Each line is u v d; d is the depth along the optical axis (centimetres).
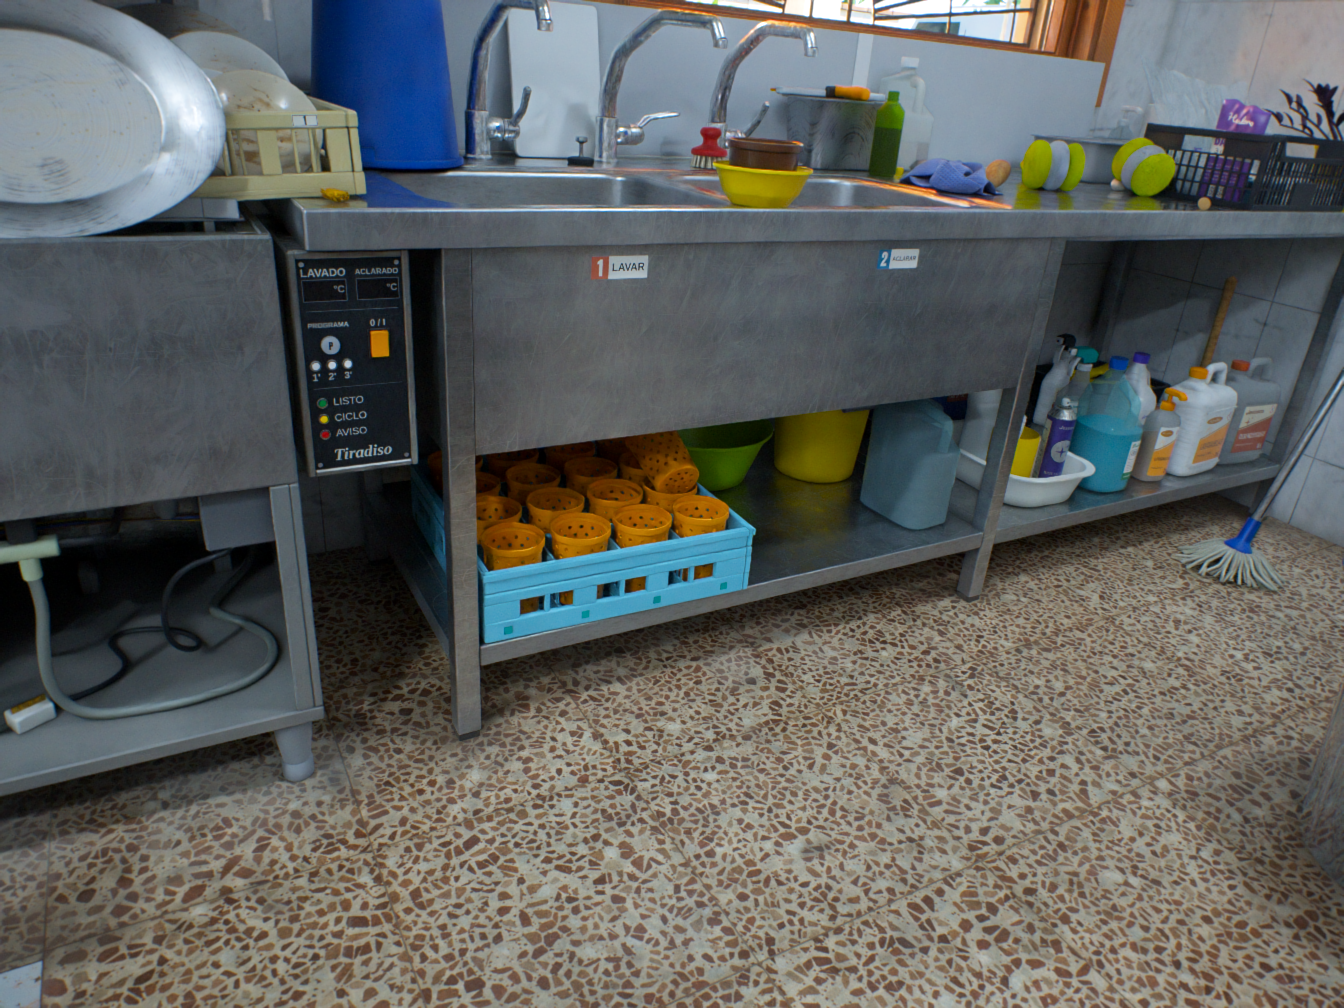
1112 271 292.2
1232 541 230.2
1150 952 125.7
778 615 198.6
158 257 103.6
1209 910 133.1
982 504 200.9
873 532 197.6
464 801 142.3
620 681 173.2
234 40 139.3
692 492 174.1
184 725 130.9
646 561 157.9
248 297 109.9
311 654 132.8
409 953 117.4
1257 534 255.9
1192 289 278.7
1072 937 127.2
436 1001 111.7
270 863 128.6
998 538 205.0
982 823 146.1
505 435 135.9
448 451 132.4
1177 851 143.5
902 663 185.4
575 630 156.8
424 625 185.2
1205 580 228.2
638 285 136.6
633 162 193.1
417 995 112.2
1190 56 268.4
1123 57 267.7
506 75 183.4
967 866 137.7
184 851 129.4
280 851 130.7
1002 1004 116.9
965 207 165.9
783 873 134.0
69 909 119.3
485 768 149.3
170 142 105.0
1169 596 219.3
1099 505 220.1
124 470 110.8
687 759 154.8
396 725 157.1
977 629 199.4
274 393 115.8
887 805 148.3
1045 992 118.9
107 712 130.0
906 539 195.7
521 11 178.4
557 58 183.8
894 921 127.6
